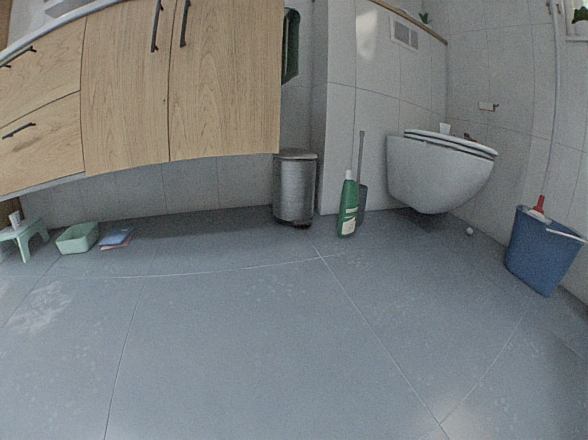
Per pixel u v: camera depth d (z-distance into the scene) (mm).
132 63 370
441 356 341
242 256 720
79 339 289
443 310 469
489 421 162
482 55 658
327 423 255
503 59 538
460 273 609
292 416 269
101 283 489
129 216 944
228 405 277
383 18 743
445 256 719
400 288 575
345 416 264
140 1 292
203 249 743
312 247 790
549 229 362
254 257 719
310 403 293
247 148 572
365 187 954
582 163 269
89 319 354
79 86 321
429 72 929
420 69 908
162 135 483
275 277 629
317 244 810
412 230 934
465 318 423
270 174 1115
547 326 273
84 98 344
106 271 546
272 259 713
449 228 962
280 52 491
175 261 660
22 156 283
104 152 432
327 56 783
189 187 1009
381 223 997
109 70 348
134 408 216
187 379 309
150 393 256
